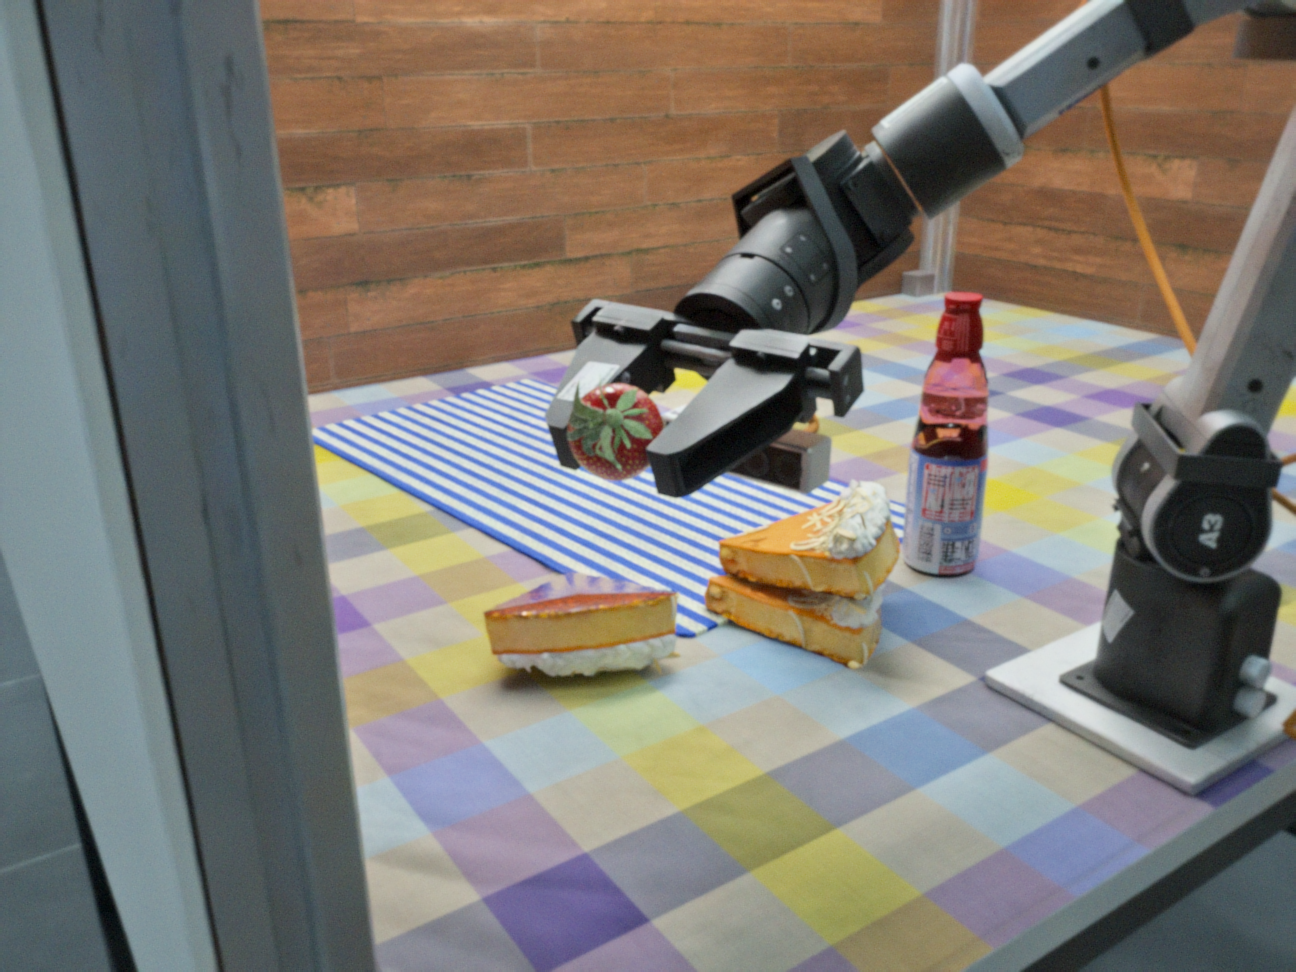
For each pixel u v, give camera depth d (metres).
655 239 1.531
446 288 1.380
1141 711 0.649
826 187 0.581
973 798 0.598
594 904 0.527
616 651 0.701
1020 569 0.860
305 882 0.291
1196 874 0.624
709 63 1.496
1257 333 0.576
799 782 0.613
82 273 0.216
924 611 0.797
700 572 0.852
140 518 0.235
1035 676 0.694
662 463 0.467
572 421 0.477
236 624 0.264
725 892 0.533
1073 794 0.600
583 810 0.592
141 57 0.218
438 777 0.621
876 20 1.634
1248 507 0.588
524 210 1.408
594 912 0.522
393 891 0.537
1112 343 1.509
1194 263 1.486
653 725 0.666
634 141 1.467
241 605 0.263
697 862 0.553
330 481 1.055
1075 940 0.563
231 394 0.245
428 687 0.709
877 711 0.678
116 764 0.340
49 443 0.299
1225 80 1.403
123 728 0.293
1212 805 0.590
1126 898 0.559
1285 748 0.637
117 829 0.404
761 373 0.494
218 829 0.267
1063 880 0.538
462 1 1.287
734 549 0.772
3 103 0.221
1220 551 0.599
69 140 0.208
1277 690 0.676
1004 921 0.514
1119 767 0.622
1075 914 0.532
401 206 1.318
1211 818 0.588
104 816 0.458
